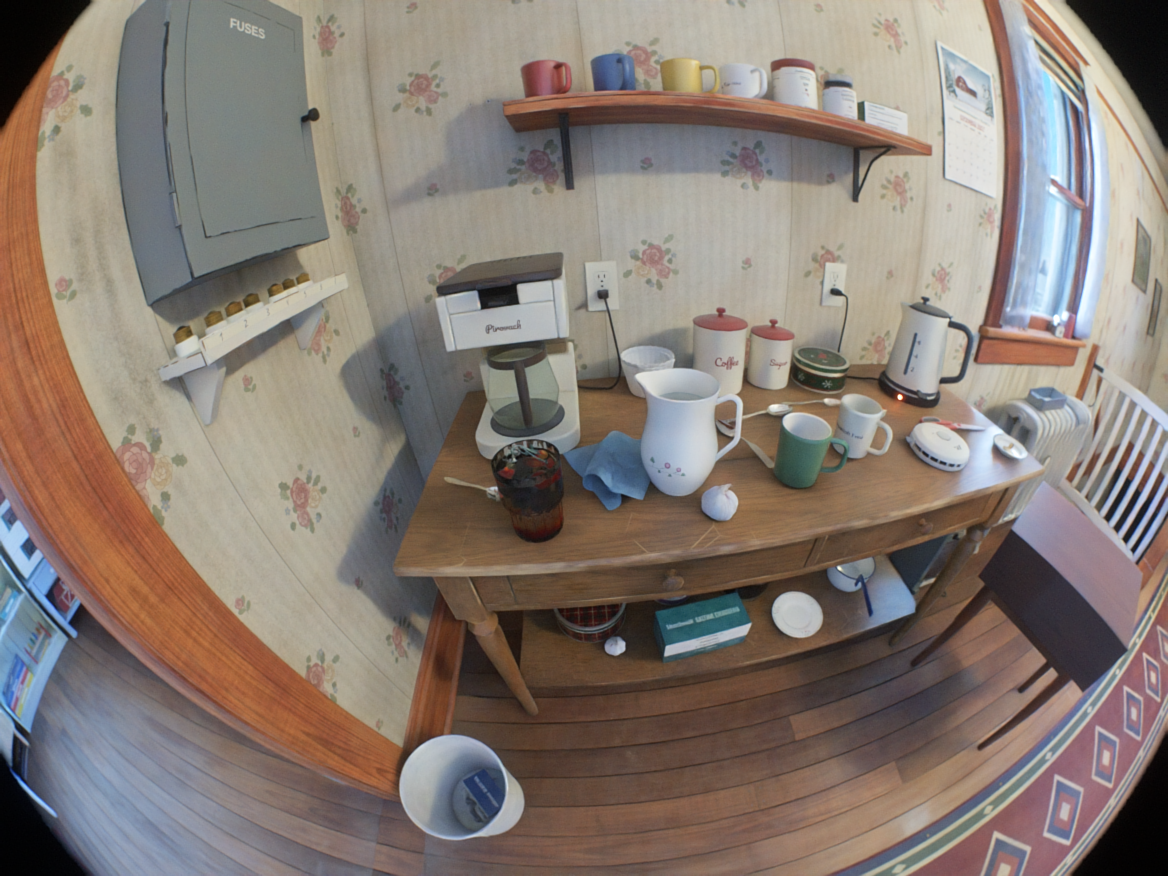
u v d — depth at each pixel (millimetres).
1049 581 418
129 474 246
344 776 476
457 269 806
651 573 568
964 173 592
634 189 723
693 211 747
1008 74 338
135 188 187
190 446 344
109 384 220
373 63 520
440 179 692
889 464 570
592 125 644
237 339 333
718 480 596
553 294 535
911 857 370
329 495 657
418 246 770
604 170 699
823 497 532
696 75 496
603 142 665
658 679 848
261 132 304
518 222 757
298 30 288
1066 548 426
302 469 583
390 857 565
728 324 745
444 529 559
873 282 813
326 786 707
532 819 691
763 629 906
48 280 118
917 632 927
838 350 837
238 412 437
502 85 586
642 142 665
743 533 499
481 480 653
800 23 465
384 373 923
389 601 819
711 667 844
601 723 917
